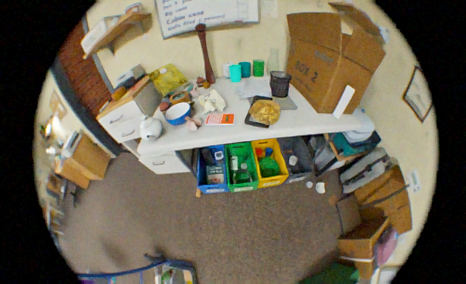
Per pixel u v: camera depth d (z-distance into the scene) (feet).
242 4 1.058
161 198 3.211
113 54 1.142
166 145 1.291
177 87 1.876
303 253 2.032
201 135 1.319
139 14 0.587
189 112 1.345
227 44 1.832
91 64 1.663
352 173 2.346
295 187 3.174
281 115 1.433
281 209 2.863
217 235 2.588
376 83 1.471
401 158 0.991
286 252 2.148
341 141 2.016
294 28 1.110
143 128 1.133
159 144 1.300
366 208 1.987
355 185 2.189
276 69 2.372
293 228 2.508
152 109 1.869
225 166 3.071
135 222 2.652
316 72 1.200
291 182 3.210
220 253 2.292
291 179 2.934
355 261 0.969
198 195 3.133
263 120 1.243
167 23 1.147
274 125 1.332
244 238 2.509
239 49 1.948
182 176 3.648
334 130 1.341
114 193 3.221
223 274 1.922
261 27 1.518
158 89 1.817
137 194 3.264
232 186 2.738
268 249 2.272
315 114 1.432
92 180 3.546
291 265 1.892
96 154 3.243
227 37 1.698
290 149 3.936
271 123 1.209
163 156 2.737
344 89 1.047
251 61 2.201
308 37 0.980
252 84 1.771
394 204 0.939
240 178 3.483
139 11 0.574
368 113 2.202
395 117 1.098
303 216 2.651
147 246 2.230
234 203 3.083
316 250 1.988
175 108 1.470
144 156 2.745
